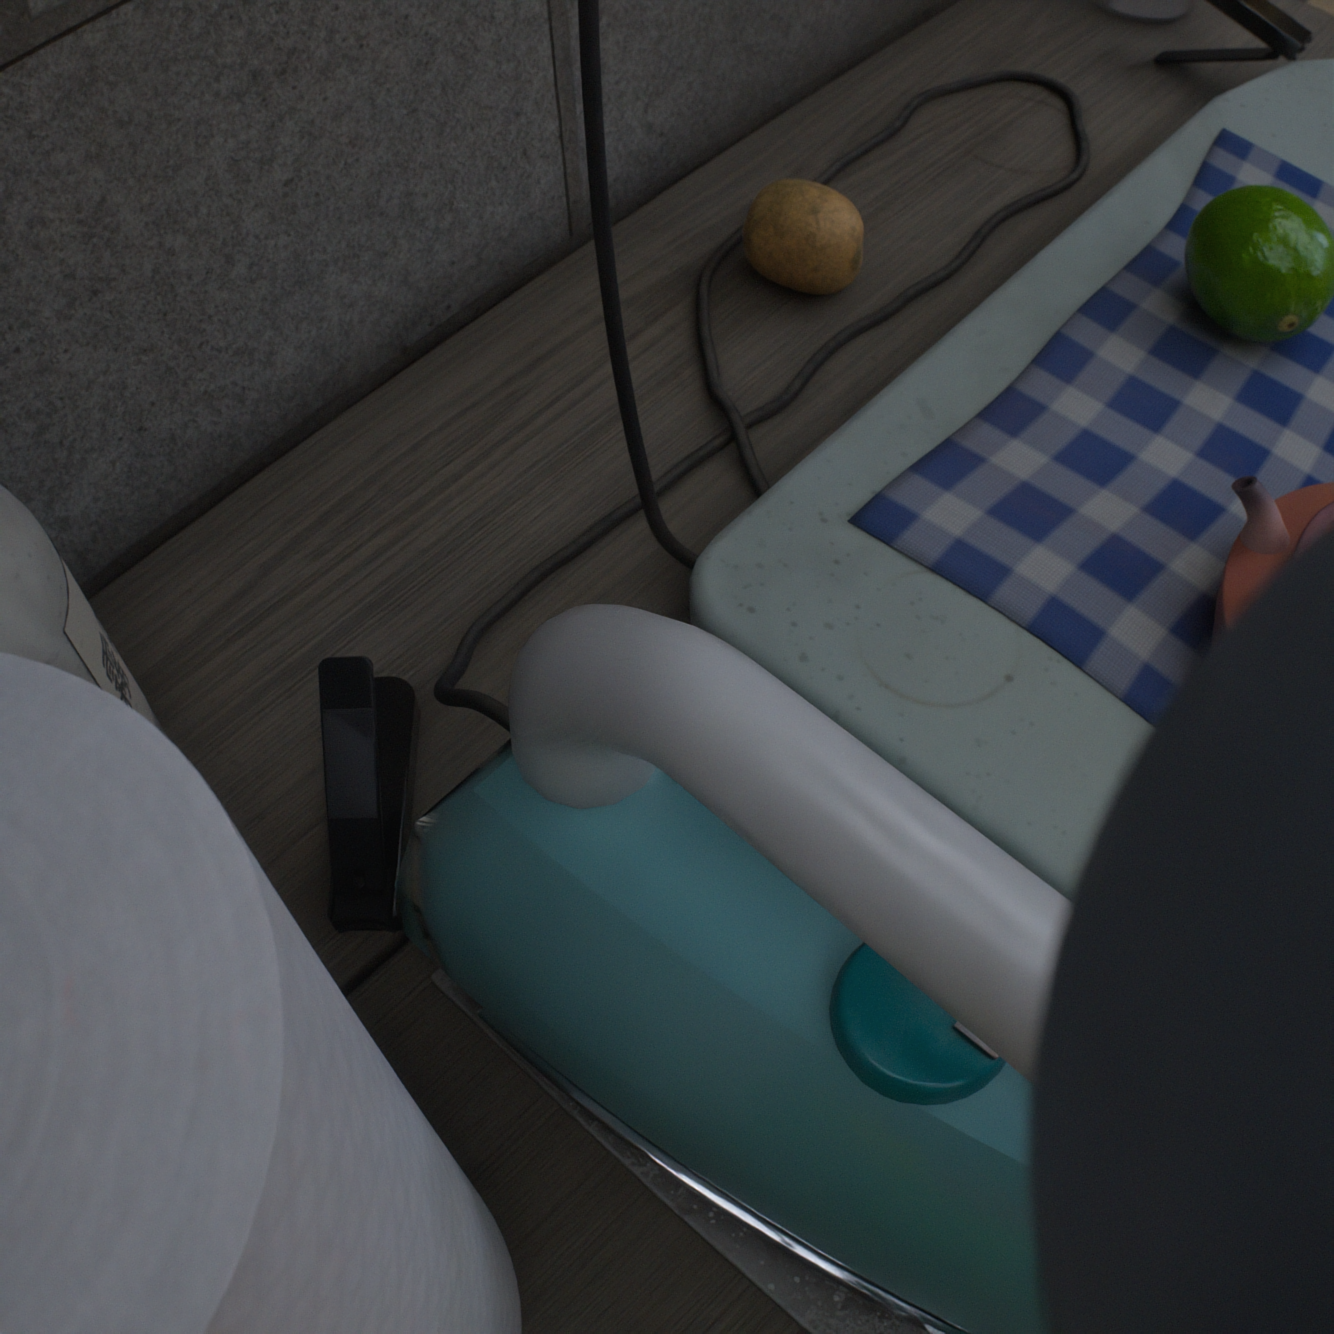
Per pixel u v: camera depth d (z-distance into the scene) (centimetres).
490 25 47.3
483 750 43.1
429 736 43.5
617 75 53.9
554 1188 34.6
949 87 63.4
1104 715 38.6
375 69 44.6
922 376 47.5
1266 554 38.0
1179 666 39.4
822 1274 31.3
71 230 39.4
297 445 52.5
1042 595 41.3
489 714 37.0
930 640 40.7
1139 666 39.5
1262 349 47.4
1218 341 47.8
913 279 55.5
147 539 49.2
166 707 44.8
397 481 50.3
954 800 37.5
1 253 37.9
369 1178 17.7
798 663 40.5
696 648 26.5
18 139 36.2
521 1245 33.7
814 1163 28.6
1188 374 46.8
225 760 43.4
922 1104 27.2
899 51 66.5
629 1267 33.2
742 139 63.0
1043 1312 26.9
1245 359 47.2
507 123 50.9
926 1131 27.1
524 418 51.9
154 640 46.6
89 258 40.4
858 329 53.2
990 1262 27.0
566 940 30.8
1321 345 47.4
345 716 38.3
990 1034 22.9
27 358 40.8
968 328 48.9
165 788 16.4
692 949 29.8
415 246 51.1
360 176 47.0
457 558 47.9
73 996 14.7
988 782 37.6
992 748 38.3
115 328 42.8
